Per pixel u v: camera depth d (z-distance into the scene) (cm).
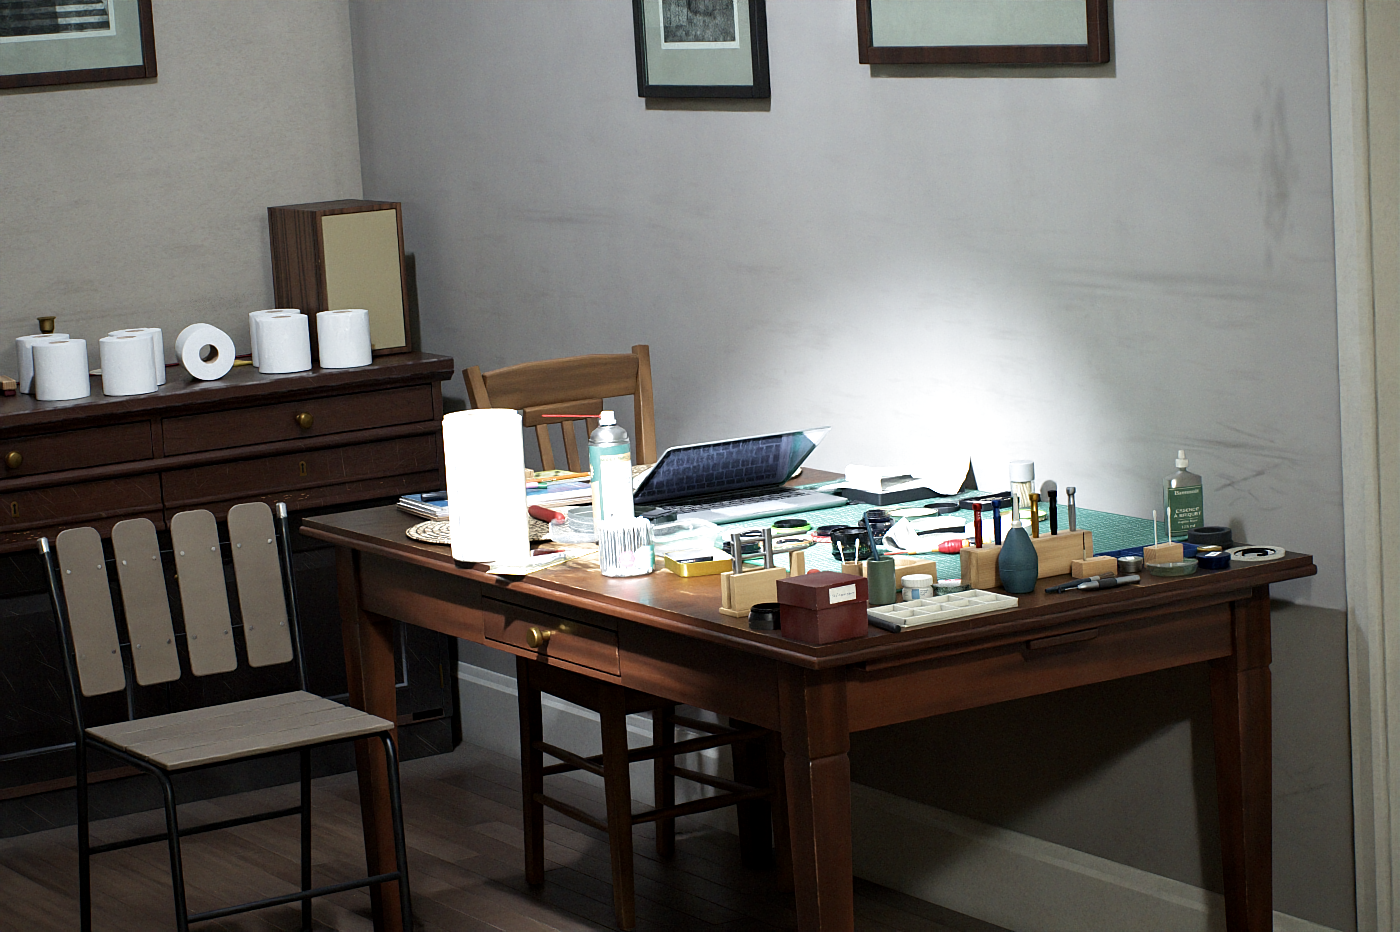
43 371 689.7
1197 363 528.4
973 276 574.8
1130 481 546.2
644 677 506.1
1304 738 518.5
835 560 521.2
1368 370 494.6
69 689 574.7
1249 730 510.2
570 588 515.1
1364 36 487.8
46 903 642.0
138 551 584.0
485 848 662.4
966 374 580.2
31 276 727.5
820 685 468.8
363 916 620.4
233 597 713.6
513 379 625.4
